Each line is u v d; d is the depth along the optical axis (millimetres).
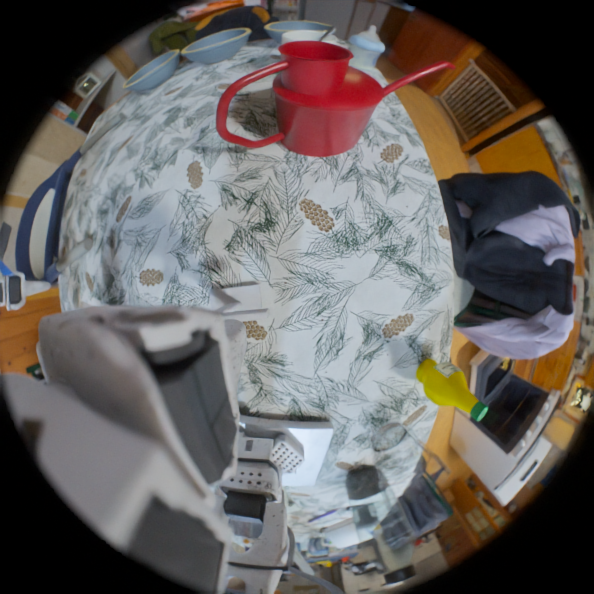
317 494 255
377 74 158
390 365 219
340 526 276
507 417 788
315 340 212
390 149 186
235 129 178
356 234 201
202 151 180
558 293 142
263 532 59
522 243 247
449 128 840
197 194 187
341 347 213
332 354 214
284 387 217
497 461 408
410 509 467
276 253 199
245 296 197
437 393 162
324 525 293
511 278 335
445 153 878
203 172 184
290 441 199
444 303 209
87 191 166
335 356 214
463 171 896
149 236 190
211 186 188
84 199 168
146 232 189
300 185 192
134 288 196
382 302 210
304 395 220
